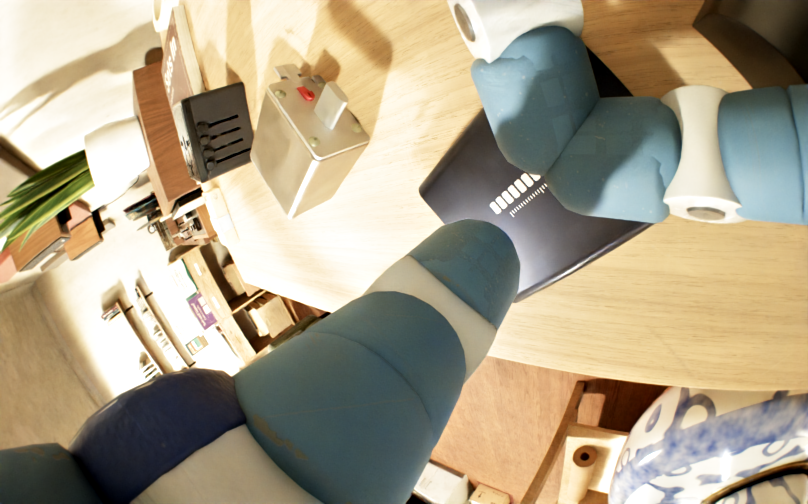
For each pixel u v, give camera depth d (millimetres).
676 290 73
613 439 845
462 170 93
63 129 341
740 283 55
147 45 355
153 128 392
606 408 1101
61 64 180
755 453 80
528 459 1711
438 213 108
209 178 171
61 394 989
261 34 133
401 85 102
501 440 1784
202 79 208
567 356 114
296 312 2996
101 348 1715
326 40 110
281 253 251
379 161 128
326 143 110
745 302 55
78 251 1032
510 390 1463
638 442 191
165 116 406
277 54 133
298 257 230
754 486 70
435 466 2734
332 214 170
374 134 122
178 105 143
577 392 1091
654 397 907
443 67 89
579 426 935
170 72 231
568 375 1167
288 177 124
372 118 118
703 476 120
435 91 96
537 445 1565
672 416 163
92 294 1687
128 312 1983
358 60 107
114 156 367
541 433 1481
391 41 94
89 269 1668
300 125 106
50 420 676
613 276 87
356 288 194
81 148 496
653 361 87
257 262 314
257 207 240
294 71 115
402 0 82
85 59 232
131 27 267
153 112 386
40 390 723
